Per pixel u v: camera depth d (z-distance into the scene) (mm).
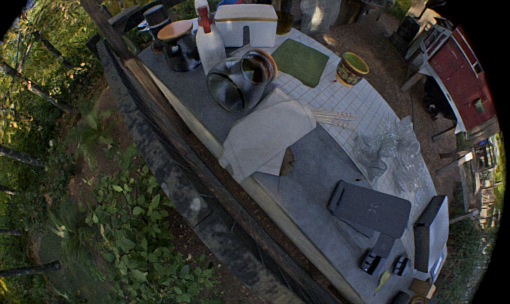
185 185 181
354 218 249
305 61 373
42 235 1163
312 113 328
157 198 696
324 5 945
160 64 416
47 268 757
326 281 983
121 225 533
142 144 198
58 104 1336
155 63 420
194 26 354
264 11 294
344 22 1580
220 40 265
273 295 145
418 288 164
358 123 338
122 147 1315
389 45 1588
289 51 386
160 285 1045
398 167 307
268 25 309
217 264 1077
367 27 1698
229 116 358
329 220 300
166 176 185
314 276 1005
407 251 250
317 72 362
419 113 1231
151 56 433
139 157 1280
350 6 1139
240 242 164
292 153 333
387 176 305
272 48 401
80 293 977
